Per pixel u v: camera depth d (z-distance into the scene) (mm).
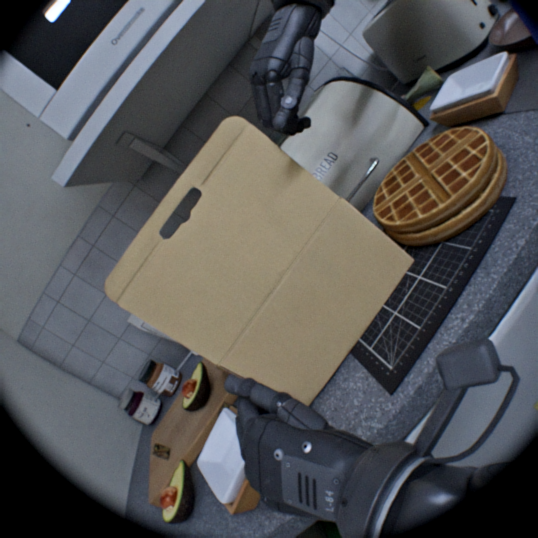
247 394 204
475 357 118
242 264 294
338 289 323
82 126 360
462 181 303
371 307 338
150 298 280
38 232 700
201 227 283
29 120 644
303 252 306
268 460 161
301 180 299
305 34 247
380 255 332
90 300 754
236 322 299
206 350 295
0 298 704
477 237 289
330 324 327
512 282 250
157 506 435
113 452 660
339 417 295
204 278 288
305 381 329
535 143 292
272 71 248
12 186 664
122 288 273
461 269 283
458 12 480
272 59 246
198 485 404
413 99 655
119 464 640
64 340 757
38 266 715
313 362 328
